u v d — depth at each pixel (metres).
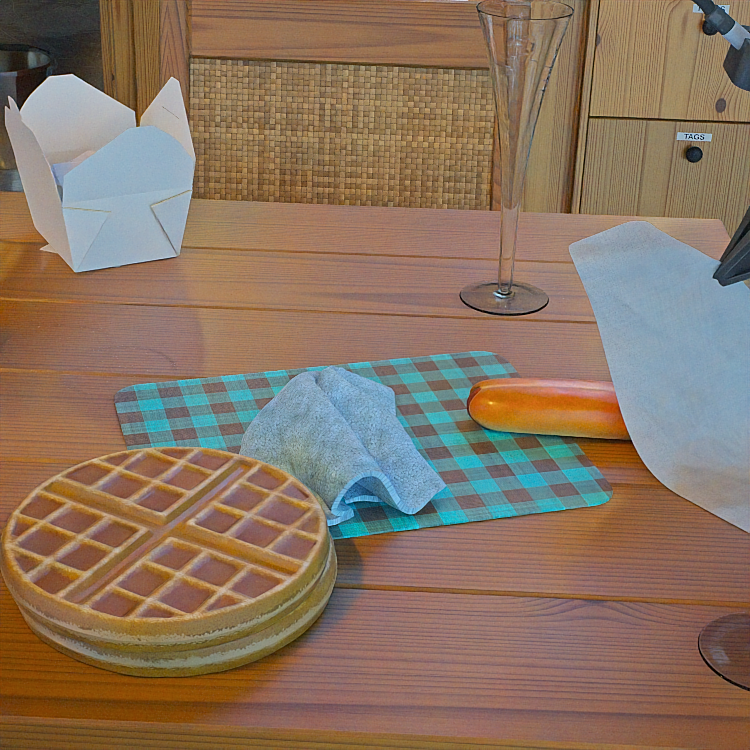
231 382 1.045
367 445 0.924
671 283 0.935
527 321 1.162
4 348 1.089
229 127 1.676
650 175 3.090
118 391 1.028
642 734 0.721
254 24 1.635
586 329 1.147
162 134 1.177
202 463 0.867
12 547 0.781
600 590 0.830
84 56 3.577
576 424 0.969
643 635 0.793
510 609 0.811
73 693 0.738
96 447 0.961
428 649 0.777
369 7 1.623
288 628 0.770
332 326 1.140
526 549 0.866
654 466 0.943
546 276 1.241
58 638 0.758
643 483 0.938
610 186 3.105
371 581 0.832
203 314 1.153
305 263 1.253
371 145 1.673
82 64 3.586
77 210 1.184
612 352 0.947
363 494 0.900
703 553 0.867
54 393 1.027
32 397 1.021
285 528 0.805
